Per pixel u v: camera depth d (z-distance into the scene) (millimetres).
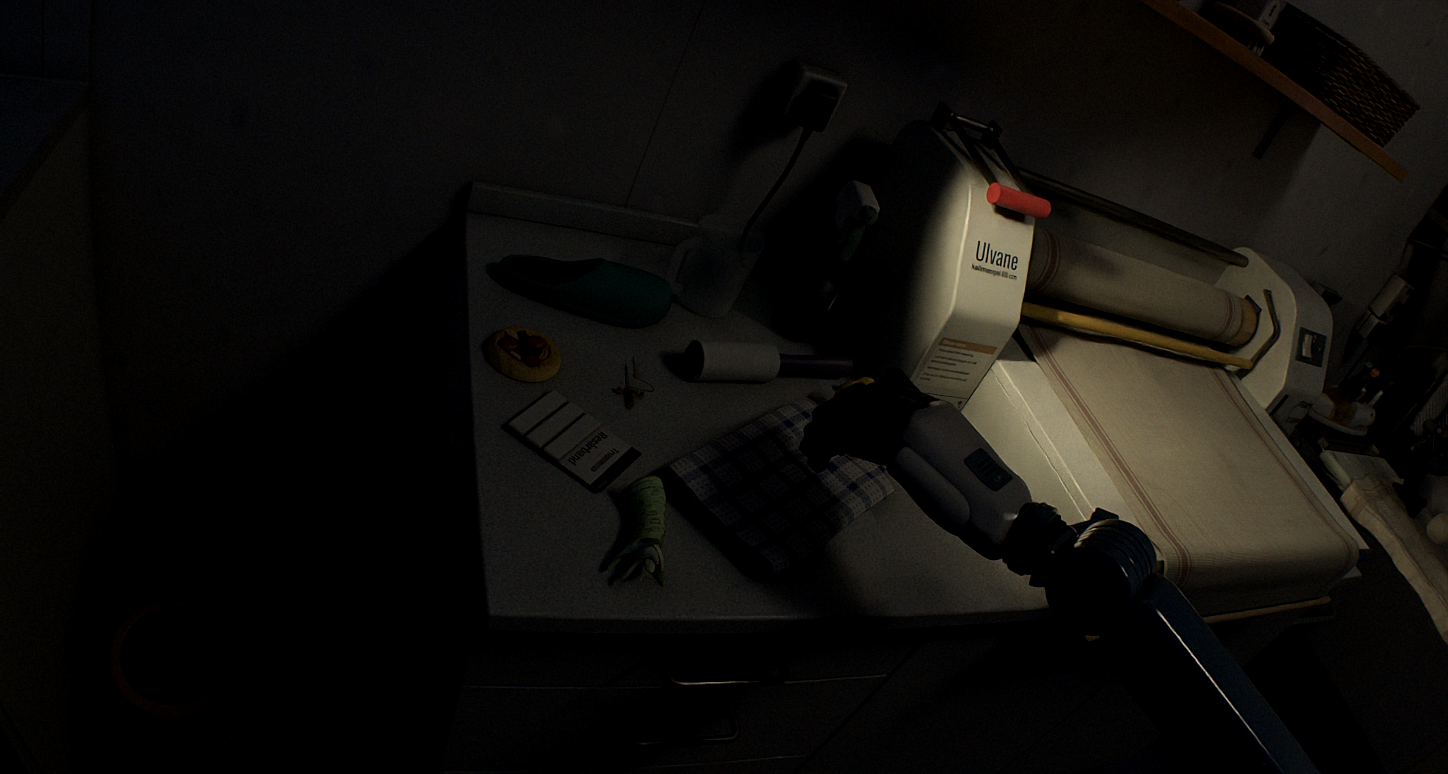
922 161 1091
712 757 1043
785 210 1231
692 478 840
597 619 709
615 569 753
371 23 890
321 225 1047
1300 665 2436
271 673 1293
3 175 646
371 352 1207
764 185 1193
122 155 887
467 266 996
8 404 712
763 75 1075
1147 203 1396
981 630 983
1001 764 1425
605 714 890
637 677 848
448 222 1101
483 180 1074
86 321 965
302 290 1103
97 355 1035
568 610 701
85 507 1023
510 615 677
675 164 1134
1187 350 1314
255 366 1162
